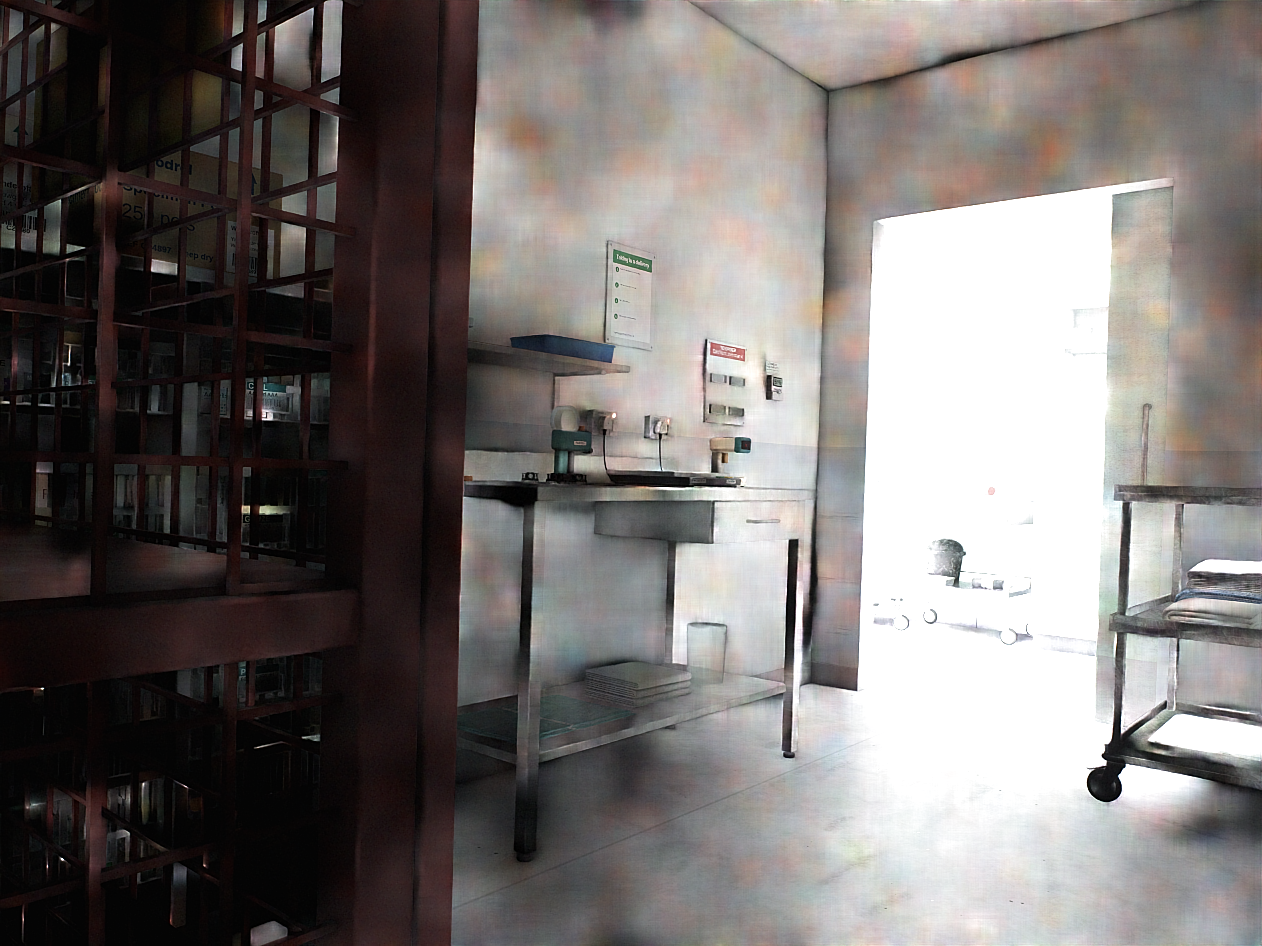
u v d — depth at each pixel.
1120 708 2.890
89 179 0.570
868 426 4.358
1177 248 3.562
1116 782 2.895
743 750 3.369
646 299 3.512
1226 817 2.807
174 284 1.843
